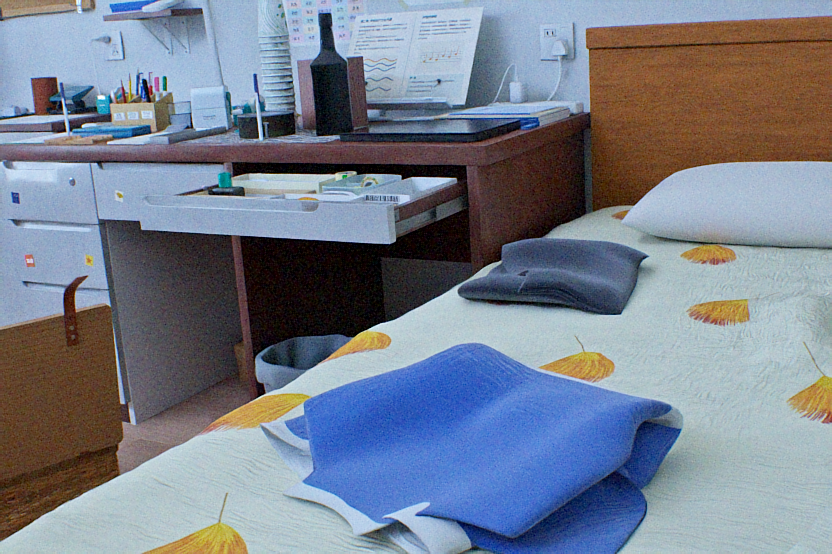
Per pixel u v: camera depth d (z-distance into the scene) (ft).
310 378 4.283
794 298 4.606
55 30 10.627
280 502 3.169
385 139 6.772
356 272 8.874
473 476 3.074
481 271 6.032
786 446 3.329
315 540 2.927
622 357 4.275
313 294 8.318
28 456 6.237
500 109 7.584
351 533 2.954
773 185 5.955
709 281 5.350
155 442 8.272
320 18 7.249
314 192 6.654
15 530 6.333
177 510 3.139
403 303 9.298
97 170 8.008
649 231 6.232
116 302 8.392
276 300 7.881
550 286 4.977
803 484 3.078
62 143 8.210
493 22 8.165
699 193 6.105
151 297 8.741
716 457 3.278
